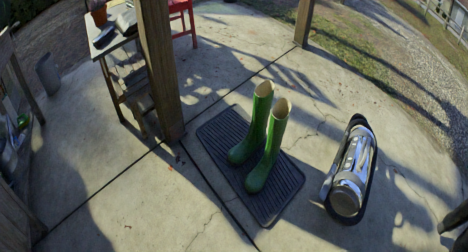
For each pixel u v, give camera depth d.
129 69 1.454
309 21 1.968
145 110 1.304
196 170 1.146
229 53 1.958
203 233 0.921
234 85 1.644
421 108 1.627
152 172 1.115
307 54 2.042
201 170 1.148
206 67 1.794
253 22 2.474
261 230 0.942
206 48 2.009
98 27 1.049
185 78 1.685
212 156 1.196
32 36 2.898
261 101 1.000
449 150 1.231
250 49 2.025
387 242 0.831
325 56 2.054
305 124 1.404
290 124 1.399
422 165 1.144
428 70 2.326
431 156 1.194
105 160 1.129
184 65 1.808
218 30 2.284
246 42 2.117
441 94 1.898
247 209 1.012
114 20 1.033
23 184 0.685
